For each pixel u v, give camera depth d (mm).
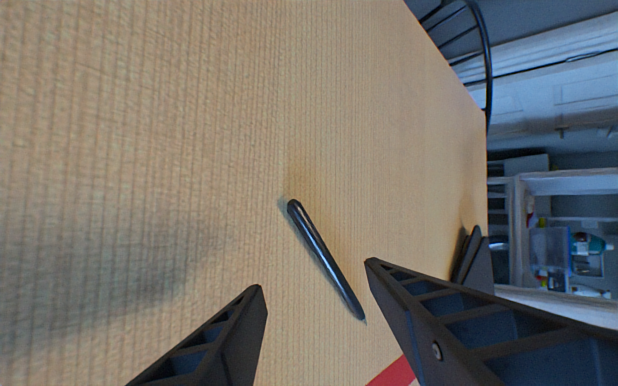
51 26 108
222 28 163
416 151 379
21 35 102
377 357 287
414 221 368
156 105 135
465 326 60
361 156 274
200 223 150
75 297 111
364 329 270
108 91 121
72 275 111
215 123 158
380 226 299
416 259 370
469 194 592
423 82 405
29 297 102
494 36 1224
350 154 259
